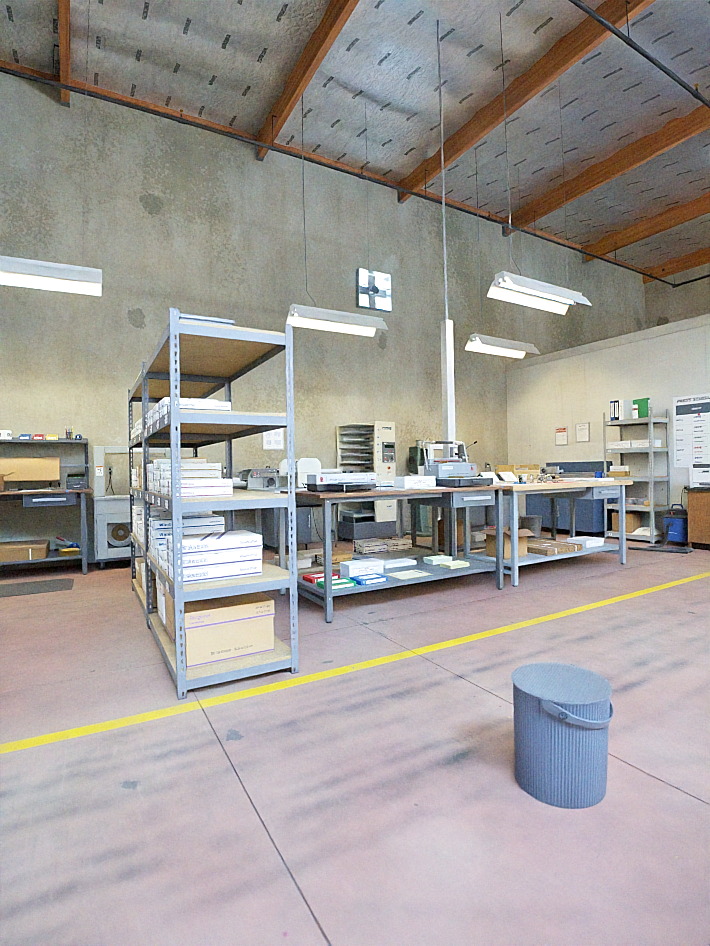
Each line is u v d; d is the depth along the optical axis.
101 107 5.727
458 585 4.341
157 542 2.973
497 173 7.604
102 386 5.754
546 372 8.329
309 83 5.741
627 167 6.938
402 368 7.936
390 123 6.448
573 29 4.968
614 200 8.412
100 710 2.113
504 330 9.114
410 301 8.027
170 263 6.144
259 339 2.427
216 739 1.882
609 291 10.812
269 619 2.551
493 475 5.548
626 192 8.166
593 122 6.463
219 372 3.379
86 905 1.120
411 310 8.035
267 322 6.792
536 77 5.419
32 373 5.393
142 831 1.377
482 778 1.610
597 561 5.266
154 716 2.063
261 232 6.751
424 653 2.752
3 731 1.921
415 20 4.898
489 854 1.277
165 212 6.112
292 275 6.983
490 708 2.094
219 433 3.504
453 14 4.773
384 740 1.862
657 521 6.719
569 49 5.024
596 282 10.572
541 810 1.442
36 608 3.749
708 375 6.107
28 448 5.372
